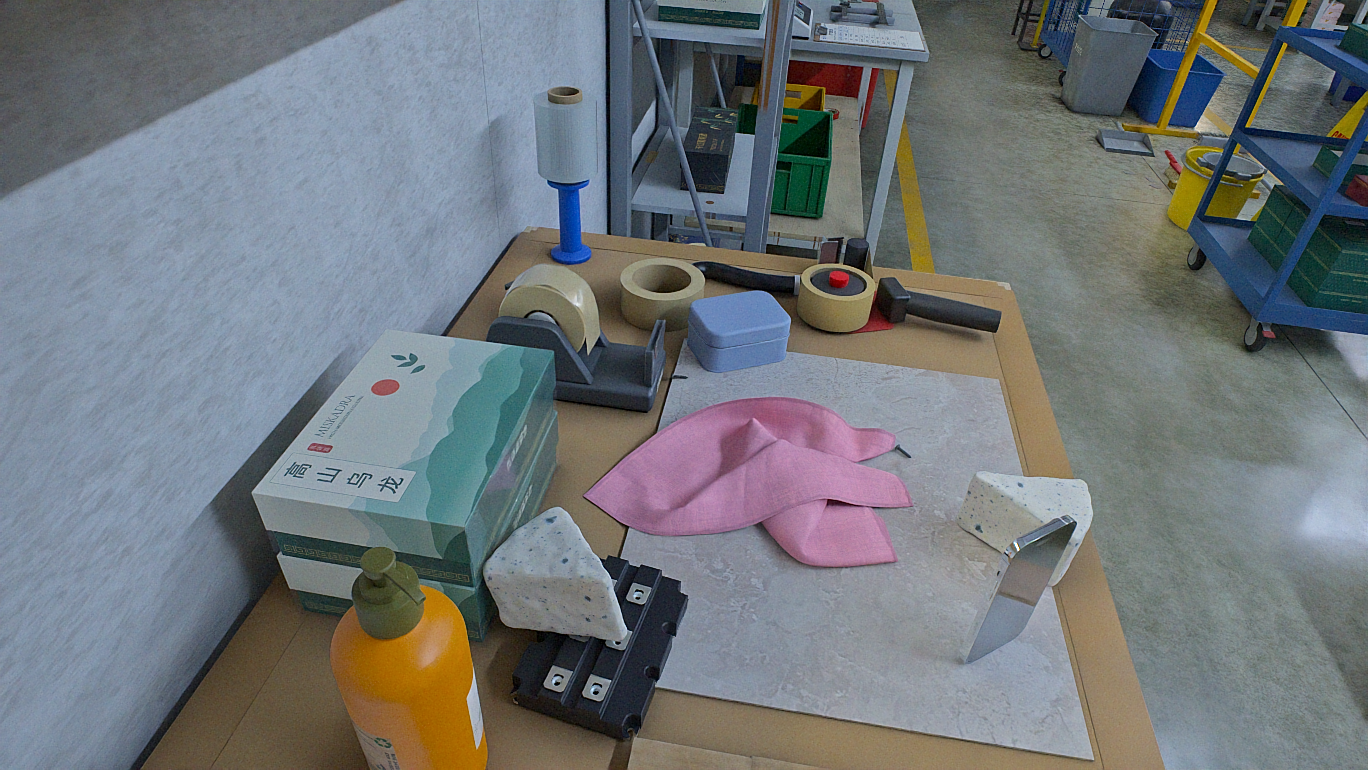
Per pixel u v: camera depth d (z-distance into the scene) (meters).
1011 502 0.724
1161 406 2.301
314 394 0.757
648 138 2.292
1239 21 6.832
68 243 0.467
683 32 1.663
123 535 0.541
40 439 0.466
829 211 2.830
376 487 0.595
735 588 0.713
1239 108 4.727
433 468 0.614
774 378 0.967
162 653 0.594
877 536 0.757
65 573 0.496
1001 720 0.621
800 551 0.730
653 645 0.640
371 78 0.778
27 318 0.447
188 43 0.538
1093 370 2.432
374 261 0.836
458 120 0.994
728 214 1.893
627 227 1.908
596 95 1.646
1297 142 2.710
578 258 1.175
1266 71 2.597
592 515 0.780
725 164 1.932
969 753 0.601
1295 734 1.488
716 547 0.751
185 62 0.538
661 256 1.207
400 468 0.612
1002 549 0.753
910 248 3.025
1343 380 2.453
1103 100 4.415
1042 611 0.707
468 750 0.529
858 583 0.724
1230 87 5.091
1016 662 0.664
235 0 0.577
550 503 0.790
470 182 1.059
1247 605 1.732
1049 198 3.475
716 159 1.928
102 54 0.471
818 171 2.669
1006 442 0.891
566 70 1.415
